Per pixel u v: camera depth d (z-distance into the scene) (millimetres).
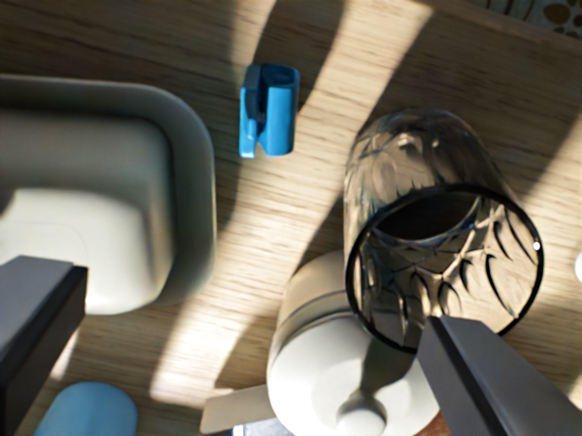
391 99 331
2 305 73
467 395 80
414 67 324
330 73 322
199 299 386
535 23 1051
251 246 370
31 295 77
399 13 310
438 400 89
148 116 319
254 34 310
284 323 336
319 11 307
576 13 1047
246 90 285
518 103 337
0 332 67
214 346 404
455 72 327
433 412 350
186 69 316
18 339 69
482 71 327
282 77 304
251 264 376
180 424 436
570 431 73
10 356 65
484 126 343
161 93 306
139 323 392
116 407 398
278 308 393
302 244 371
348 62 320
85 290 89
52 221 286
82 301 88
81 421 376
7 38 303
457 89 331
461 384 82
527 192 365
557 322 414
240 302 389
